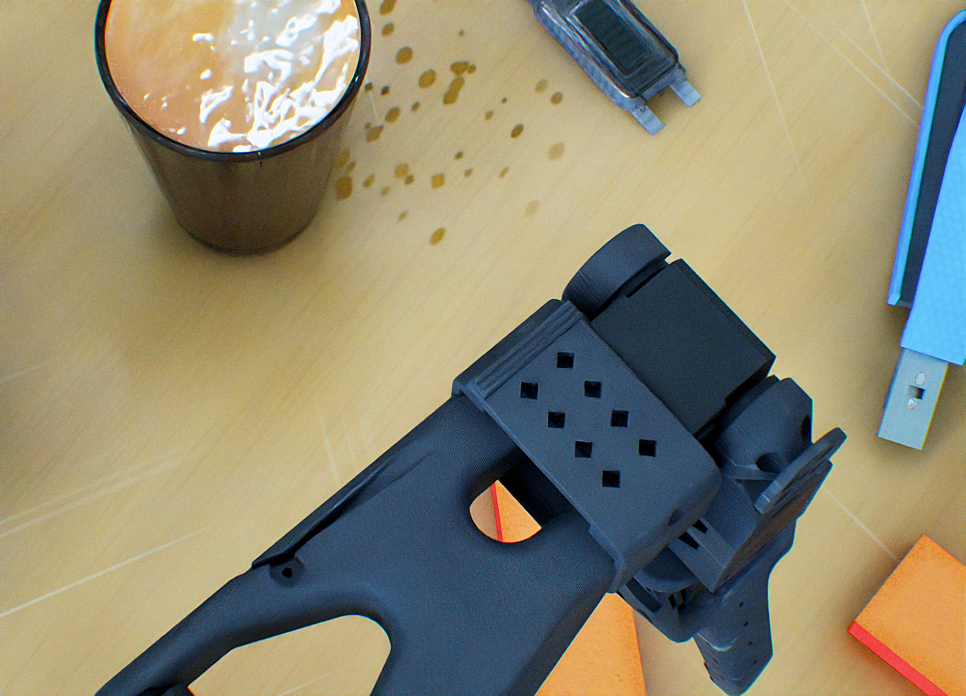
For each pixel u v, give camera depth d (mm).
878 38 863
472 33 856
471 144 843
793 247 837
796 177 845
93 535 794
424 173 839
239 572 793
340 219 832
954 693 778
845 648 794
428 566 530
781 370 823
